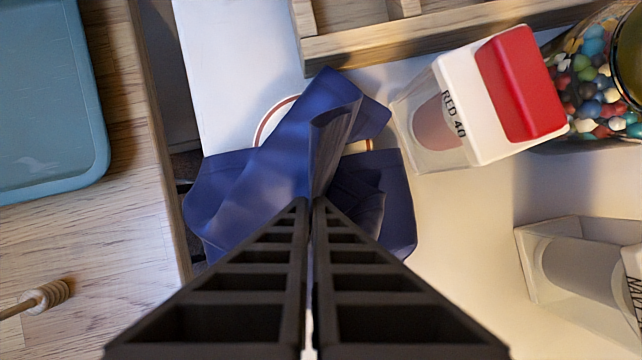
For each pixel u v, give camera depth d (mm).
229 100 220
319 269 78
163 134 310
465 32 200
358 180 198
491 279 223
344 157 204
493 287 222
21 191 255
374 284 79
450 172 224
